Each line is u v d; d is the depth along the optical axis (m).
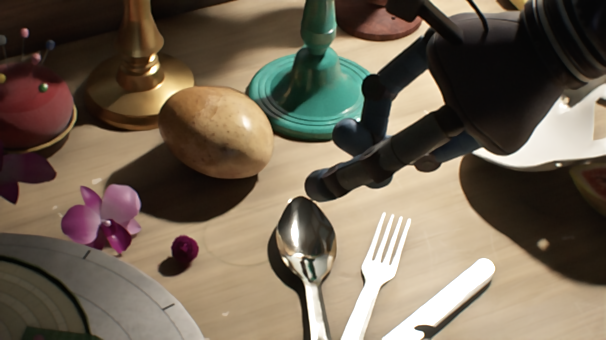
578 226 1.008
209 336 0.916
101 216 0.970
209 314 0.930
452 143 0.877
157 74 1.080
